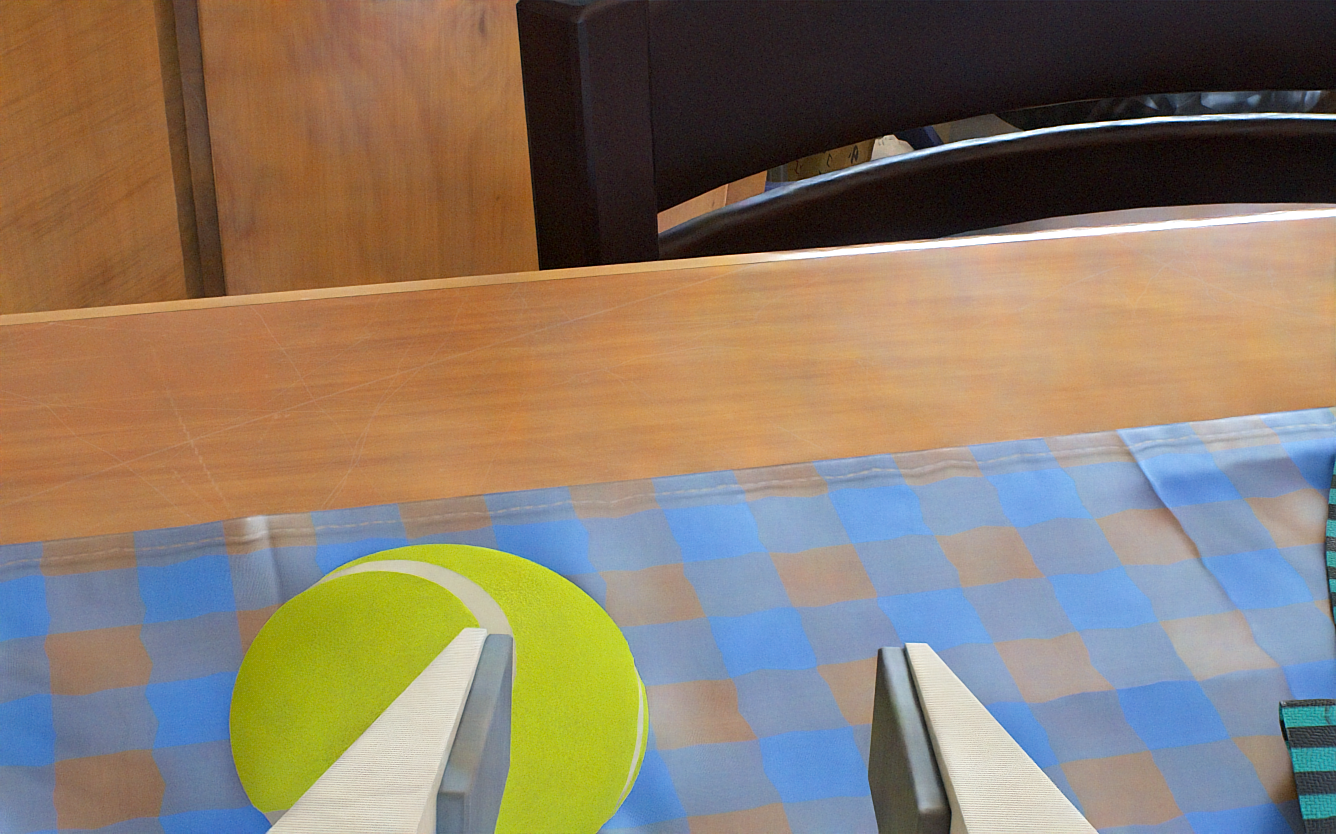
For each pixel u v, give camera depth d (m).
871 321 0.495
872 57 0.593
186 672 0.390
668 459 0.450
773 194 0.612
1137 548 0.435
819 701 0.394
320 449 0.445
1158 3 0.624
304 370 0.466
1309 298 0.515
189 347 0.470
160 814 0.362
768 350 0.483
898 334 0.492
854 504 0.441
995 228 1.787
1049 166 0.652
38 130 1.232
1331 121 0.669
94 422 0.447
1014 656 0.407
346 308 0.486
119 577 0.409
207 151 1.403
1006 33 0.612
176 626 0.399
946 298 0.505
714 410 0.464
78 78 1.241
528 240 1.501
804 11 0.569
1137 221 1.686
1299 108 1.545
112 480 0.433
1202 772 0.386
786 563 0.425
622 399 0.465
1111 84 0.639
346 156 1.410
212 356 0.468
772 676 0.399
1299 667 0.410
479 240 1.490
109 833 0.358
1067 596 0.422
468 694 0.148
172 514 0.426
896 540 0.432
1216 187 0.676
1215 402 0.479
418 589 0.323
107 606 0.402
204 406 0.454
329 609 0.324
